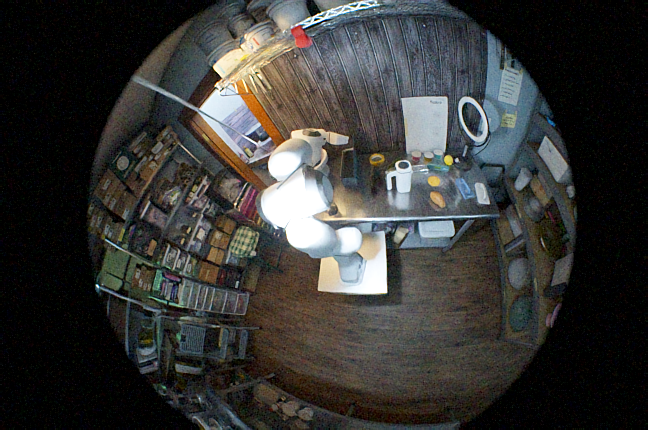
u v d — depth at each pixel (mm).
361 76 603
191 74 481
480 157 797
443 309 1025
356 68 565
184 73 448
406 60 455
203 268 1260
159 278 930
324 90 714
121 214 460
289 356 1262
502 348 493
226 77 407
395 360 946
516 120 390
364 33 374
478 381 436
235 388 647
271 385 884
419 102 642
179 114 773
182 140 1073
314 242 387
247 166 1668
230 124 1370
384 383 842
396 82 587
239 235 1512
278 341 1396
